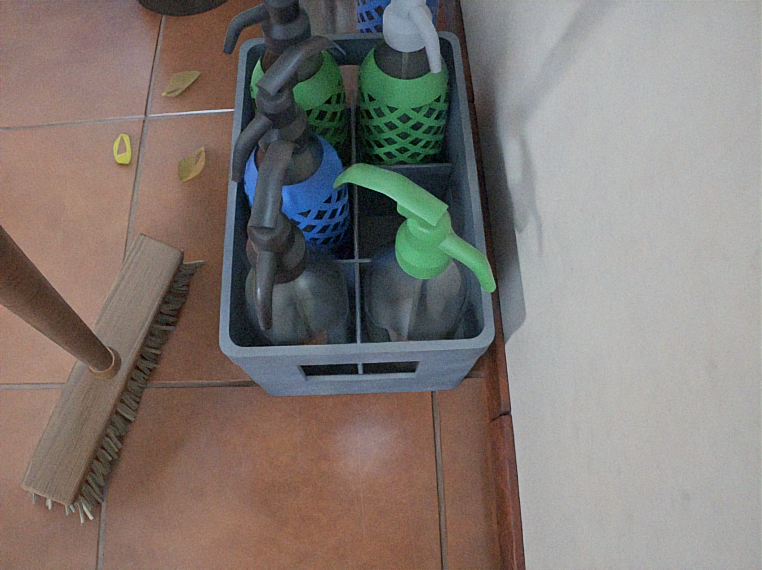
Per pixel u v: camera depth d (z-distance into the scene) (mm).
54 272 721
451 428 653
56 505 621
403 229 421
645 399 288
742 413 206
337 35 597
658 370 274
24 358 681
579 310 384
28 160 781
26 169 776
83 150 785
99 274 719
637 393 298
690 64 231
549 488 459
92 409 531
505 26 542
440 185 672
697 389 238
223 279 502
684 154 242
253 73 566
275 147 402
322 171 508
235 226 525
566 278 409
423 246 401
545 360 466
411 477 635
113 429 604
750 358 201
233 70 831
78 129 798
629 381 308
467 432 651
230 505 624
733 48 201
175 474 636
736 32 198
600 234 343
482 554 605
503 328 617
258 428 654
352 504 625
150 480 633
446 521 618
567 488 414
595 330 356
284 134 451
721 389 220
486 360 658
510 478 562
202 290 712
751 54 191
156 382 674
